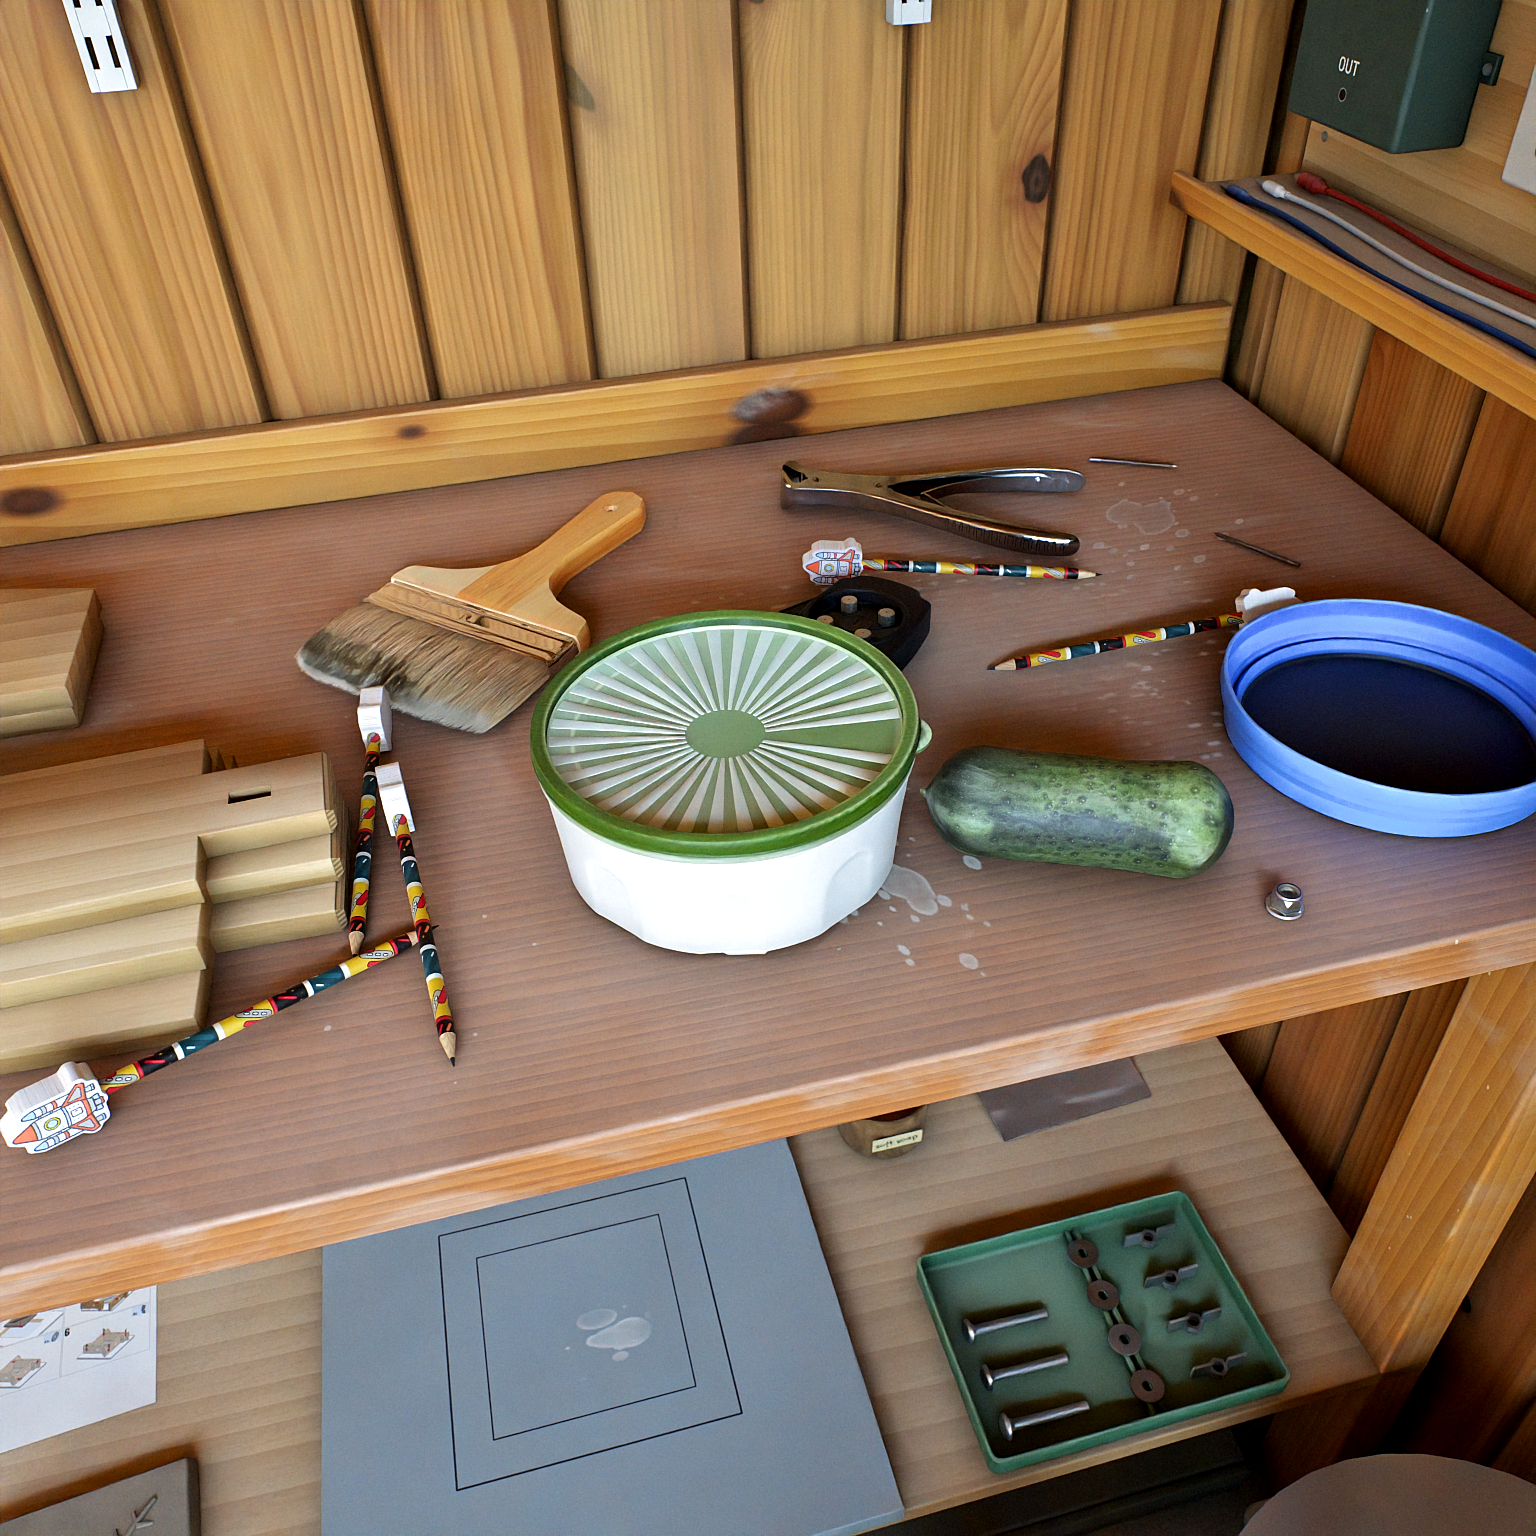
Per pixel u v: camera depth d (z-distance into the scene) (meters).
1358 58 0.816
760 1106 0.557
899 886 0.649
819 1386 1.007
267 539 0.939
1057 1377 1.023
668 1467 0.964
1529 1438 0.995
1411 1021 1.044
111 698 0.793
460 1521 0.940
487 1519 0.940
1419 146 0.804
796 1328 1.043
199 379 0.921
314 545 0.930
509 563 0.867
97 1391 1.038
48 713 0.761
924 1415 1.006
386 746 0.736
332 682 0.789
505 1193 0.549
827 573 0.855
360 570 0.901
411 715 0.771
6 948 0.592
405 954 0.624
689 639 0.692
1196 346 1.082
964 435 1.036
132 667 0.818
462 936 0.632
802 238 0.967
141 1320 1.083
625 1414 0.995
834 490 0.930
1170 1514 1.228
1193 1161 1.171
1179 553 0.888
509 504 0.969
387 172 0.874
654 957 0.618
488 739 0.751
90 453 0.917
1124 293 1.057
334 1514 0.946
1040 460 0.999
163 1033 0.580
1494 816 0.651
